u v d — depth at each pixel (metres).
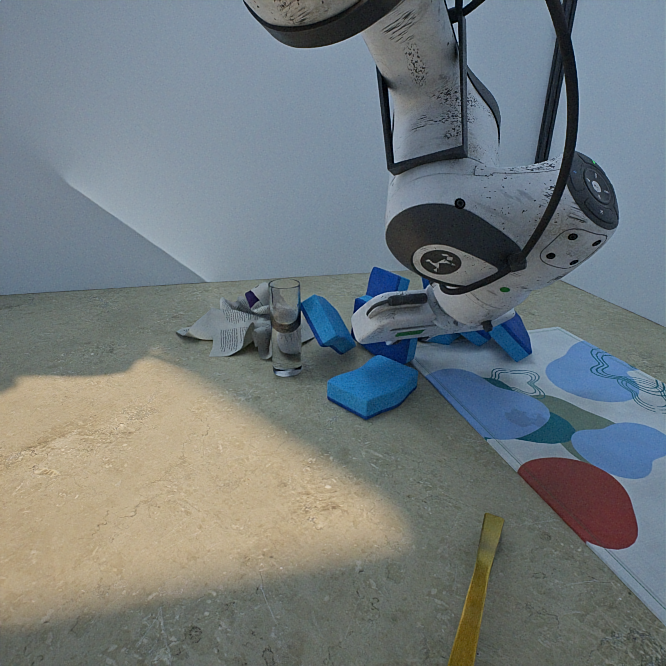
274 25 0.233
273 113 0.866
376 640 0.296
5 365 0.627
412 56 0.346
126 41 0.770
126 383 0.587
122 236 0.891
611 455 0.463
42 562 0.346
